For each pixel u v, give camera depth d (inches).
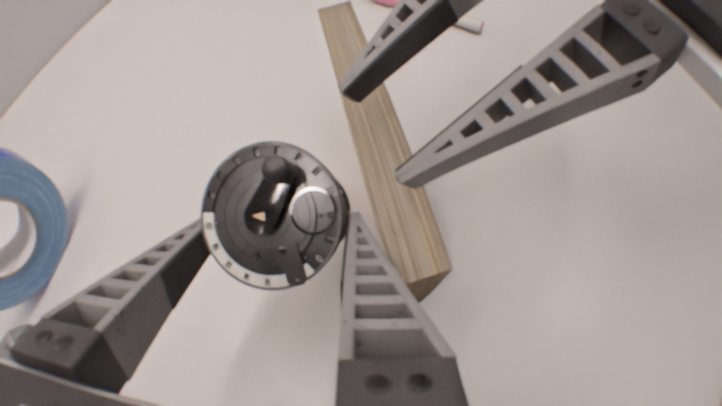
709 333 6.96
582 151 9.87
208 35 13.90
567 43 2.86
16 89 14.64
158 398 7.74
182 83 12.65
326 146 10.62
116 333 2.50
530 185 9.54
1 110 14.21
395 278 3.40
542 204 9.26
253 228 4.07
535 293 8.27
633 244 8.46
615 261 8.33
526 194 9.43
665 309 7.53
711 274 7.67
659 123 10.14
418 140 10.45
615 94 2.85
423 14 3.86
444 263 4.70
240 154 4.39
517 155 9.98
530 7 13.13
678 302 7.53
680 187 9.01
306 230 4.32
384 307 3.03
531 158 9.90
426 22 3.96
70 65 15.08
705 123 10.01
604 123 10.27
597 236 8.70
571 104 2.90
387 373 2.20
